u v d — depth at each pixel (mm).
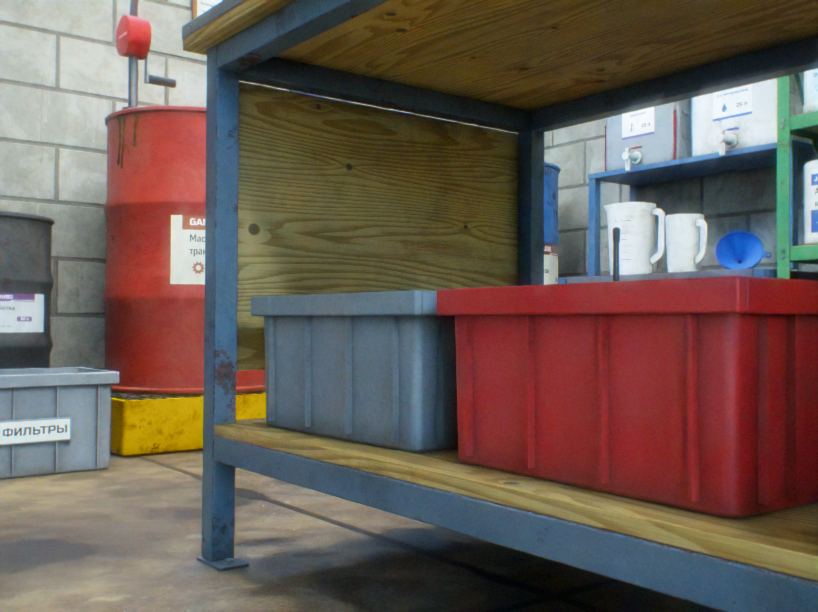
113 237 2806
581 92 1686
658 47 1412
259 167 1492
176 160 2715
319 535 1584
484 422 981
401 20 1290
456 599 1223
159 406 2537
